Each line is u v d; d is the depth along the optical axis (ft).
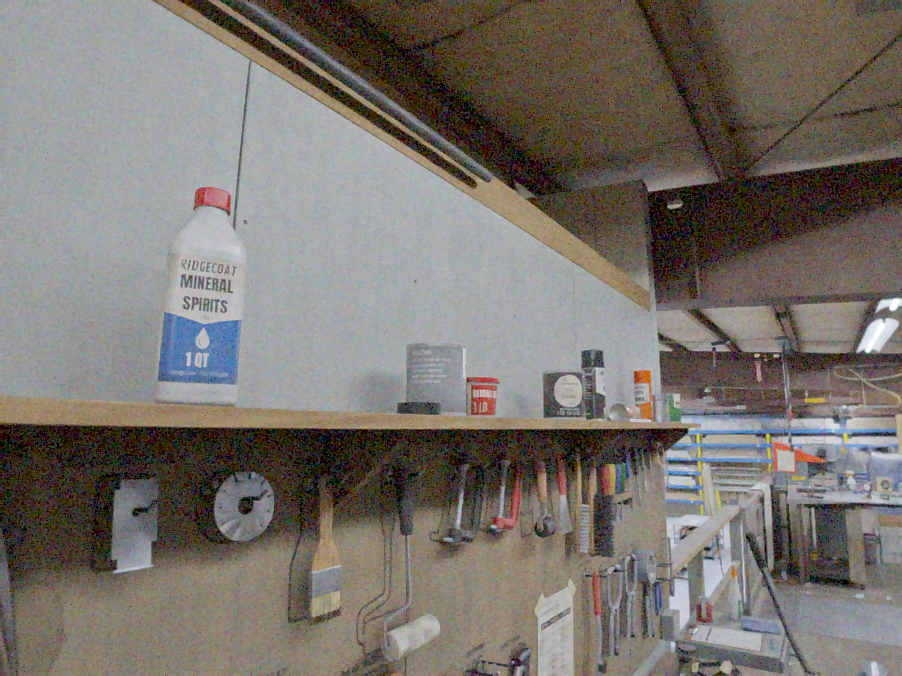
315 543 2.484
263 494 2.009
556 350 5.199
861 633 14.425
